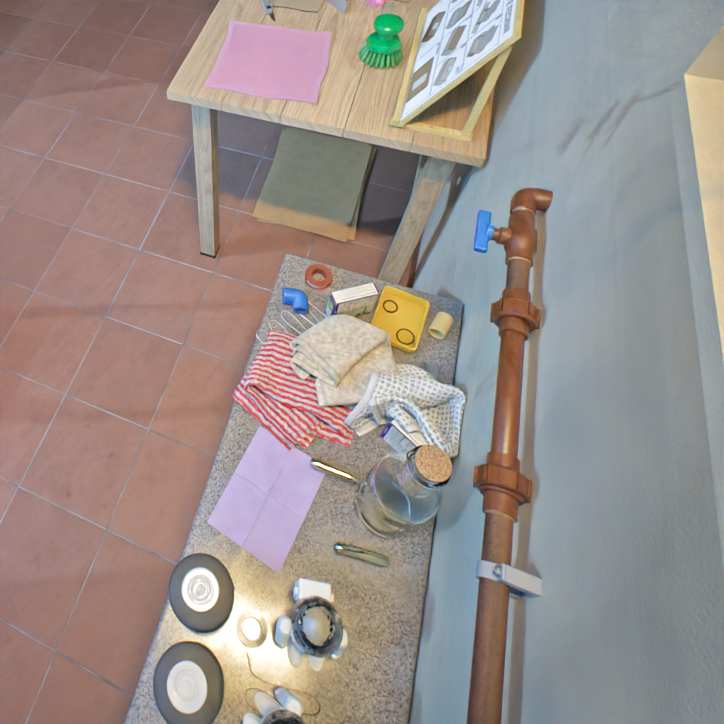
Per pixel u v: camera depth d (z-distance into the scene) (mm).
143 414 1834
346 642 750
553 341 652
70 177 2474
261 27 1591
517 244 752
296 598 795
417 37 1461
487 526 576
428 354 1053
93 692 1434
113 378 1916
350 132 1340
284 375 1021
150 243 2227
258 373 1011
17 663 1484
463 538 760
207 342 1959
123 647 1482
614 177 615
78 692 1437
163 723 785
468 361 973
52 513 1688
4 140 2653
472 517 749
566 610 476
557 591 497
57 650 1492
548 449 589
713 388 379
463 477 829
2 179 2508
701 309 413
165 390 1874
